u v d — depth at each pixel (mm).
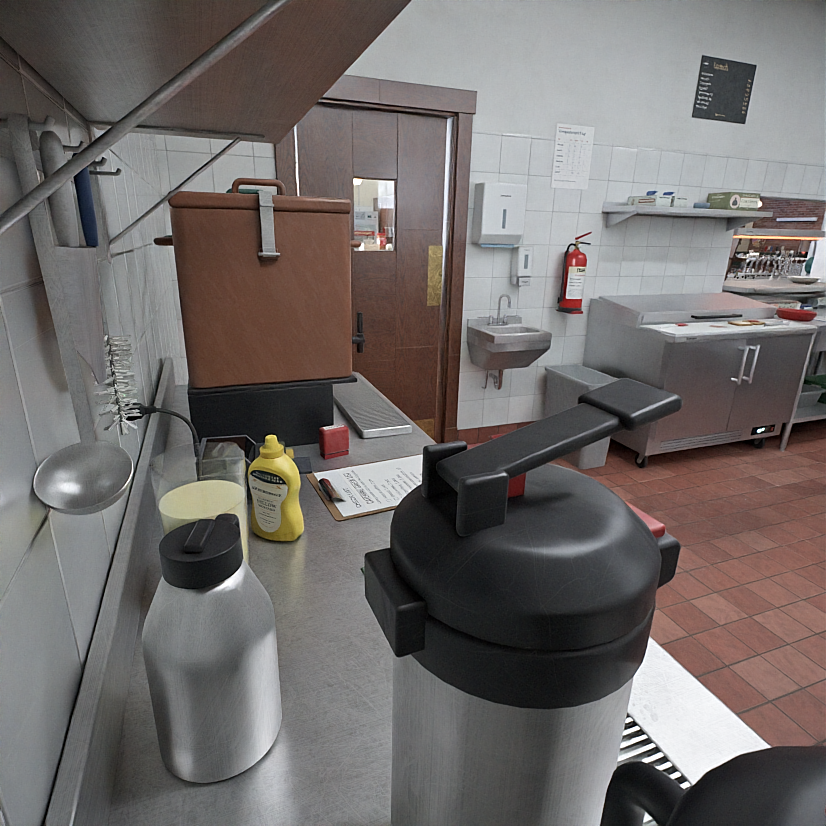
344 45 479
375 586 320
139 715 603
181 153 2562
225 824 494
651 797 229
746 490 3182
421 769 340
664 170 3568
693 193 3711
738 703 1718
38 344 514
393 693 376
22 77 549
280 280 1235
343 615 767
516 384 3670
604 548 287
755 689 1774
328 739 579
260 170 2705
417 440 1421
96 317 551
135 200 1454
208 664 485
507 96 3039
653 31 3236
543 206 3331
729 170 3761
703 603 2185
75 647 535
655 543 321
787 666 1870
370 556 334
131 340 1122
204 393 1242
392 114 2899
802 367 3532
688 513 2900
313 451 1335
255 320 1242
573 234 3469
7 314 443
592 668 279
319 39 465
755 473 3418
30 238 521
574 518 308
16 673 390
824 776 164
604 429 322
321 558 899
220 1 392
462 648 284
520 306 3492
